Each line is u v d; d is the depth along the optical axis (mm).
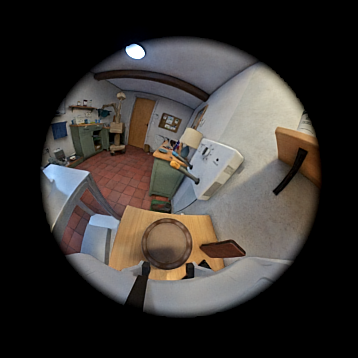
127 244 112
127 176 1150
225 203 277
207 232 247
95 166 836
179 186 1011
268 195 115
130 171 1287
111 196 715
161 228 198
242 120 233
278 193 84
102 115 793
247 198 186
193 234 223
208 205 379
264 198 126
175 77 494
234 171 263
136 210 212
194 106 1469
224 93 369
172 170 811
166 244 159
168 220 224
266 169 135
